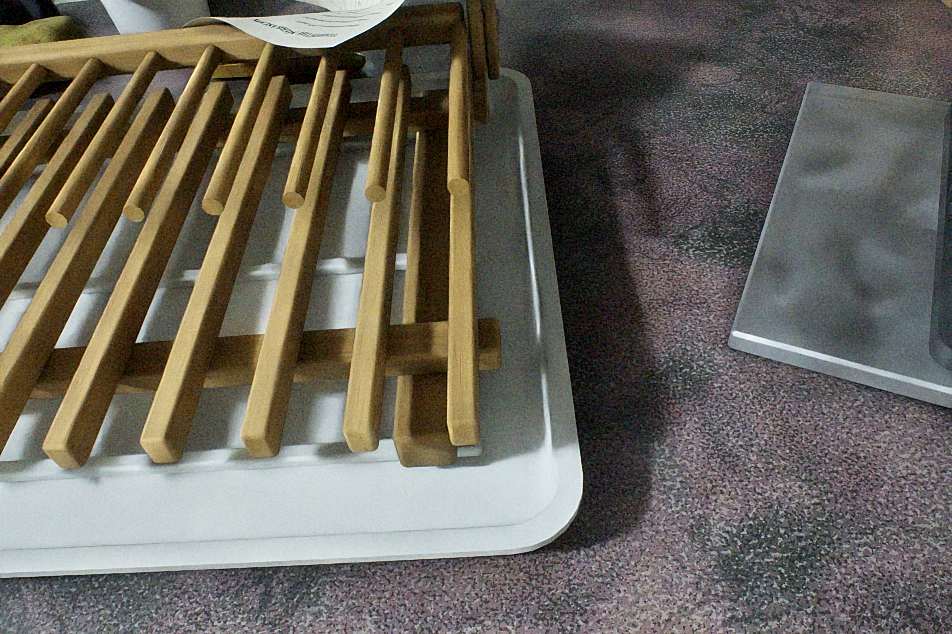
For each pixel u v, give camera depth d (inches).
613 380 11.99
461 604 9.65
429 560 10.12
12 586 10.35
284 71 19.87
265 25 14.43
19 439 12.00
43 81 15.82
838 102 16.24
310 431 11.61
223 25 15.47
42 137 13.35
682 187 15.32
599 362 12.28
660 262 13.81
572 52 19.75
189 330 10.42
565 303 13.29
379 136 12.25
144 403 12.31
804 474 10.52
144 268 11.51
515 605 9.58
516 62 19.63
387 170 11.77
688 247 14.03
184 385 9.76
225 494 10.94
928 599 9.15
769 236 13.40
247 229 12.52
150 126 14.70
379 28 15.08
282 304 10.62
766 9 20.57
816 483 10.40
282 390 9.74
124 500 11.02
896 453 10.61
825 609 9.20
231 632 9.65
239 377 10.74
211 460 11.11
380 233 11.54
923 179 14.15
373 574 10.04
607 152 16.41
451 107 12.77
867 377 11.28
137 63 15.54
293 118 15.28
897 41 18.76
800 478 10.48
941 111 15.68
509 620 9.45
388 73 13.73
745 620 9.21
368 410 9.17
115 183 13.26
